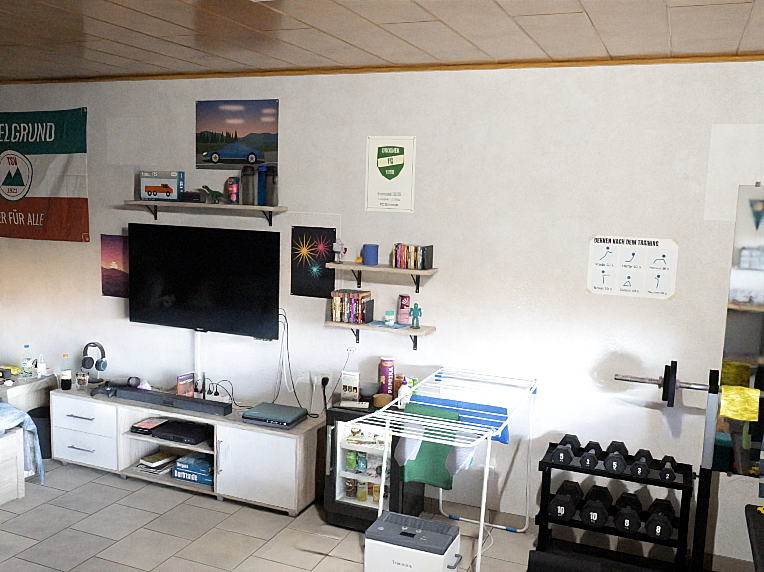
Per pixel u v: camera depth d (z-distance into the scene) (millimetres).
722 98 3426
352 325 4071
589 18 2759
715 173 3471
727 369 3539
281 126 4331
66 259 5088
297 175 4326
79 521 3976
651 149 3568
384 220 4145
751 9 2551
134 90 4711
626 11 2619
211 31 3204
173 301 4635
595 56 3486
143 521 4001
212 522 4016
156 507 4178
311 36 3240
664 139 3541
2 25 3224
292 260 4399
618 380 3747
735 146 3427
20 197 5162
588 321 3772
